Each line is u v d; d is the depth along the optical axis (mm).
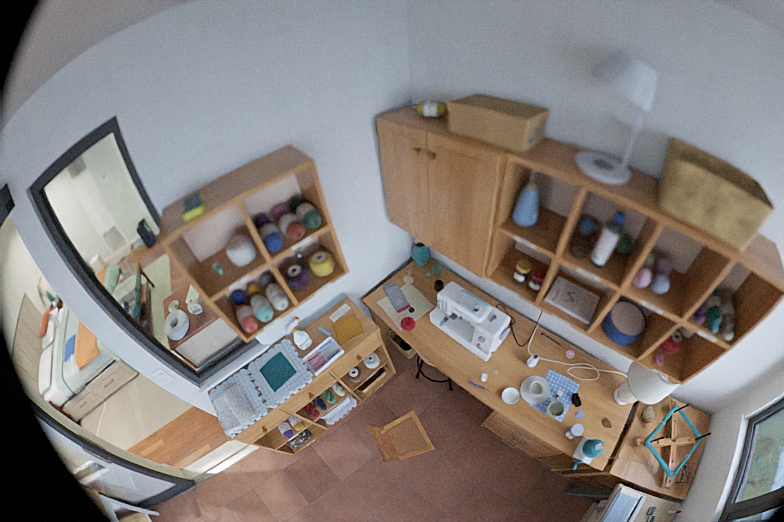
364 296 1691
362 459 1306
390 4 972
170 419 1099
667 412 851
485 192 929
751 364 526
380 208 1492
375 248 1593
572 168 742
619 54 515
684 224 521
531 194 910
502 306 1570
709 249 590
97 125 323
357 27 923
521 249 1294
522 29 788
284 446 1174
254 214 919
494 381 1193
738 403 556
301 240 895
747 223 382
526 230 974
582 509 872
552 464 1180
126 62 337
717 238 468
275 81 787
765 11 165
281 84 810
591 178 697
